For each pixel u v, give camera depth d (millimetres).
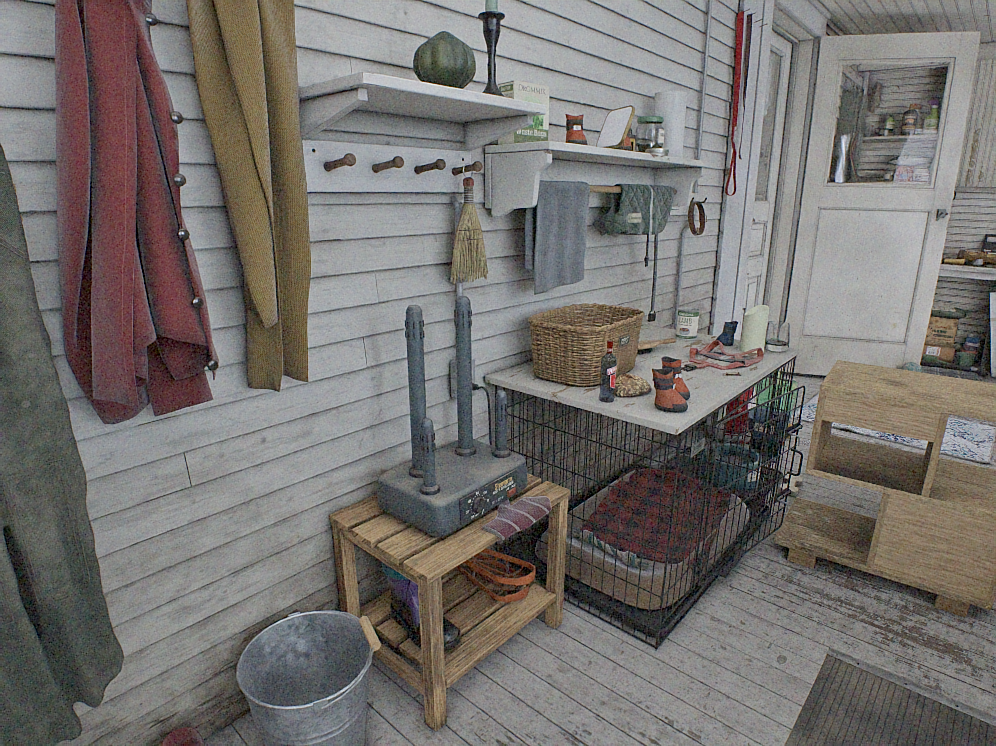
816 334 3737
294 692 1288
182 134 979
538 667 1451
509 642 1536
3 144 799
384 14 1219
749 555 1908
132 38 774
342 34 1158
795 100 3449
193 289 894
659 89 2120
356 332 1332
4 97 787
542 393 1551
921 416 1552
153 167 823
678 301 2536
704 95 2350
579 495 2260
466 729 1274
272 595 1301
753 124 2783
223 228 1064
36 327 772
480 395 1707
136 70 795
